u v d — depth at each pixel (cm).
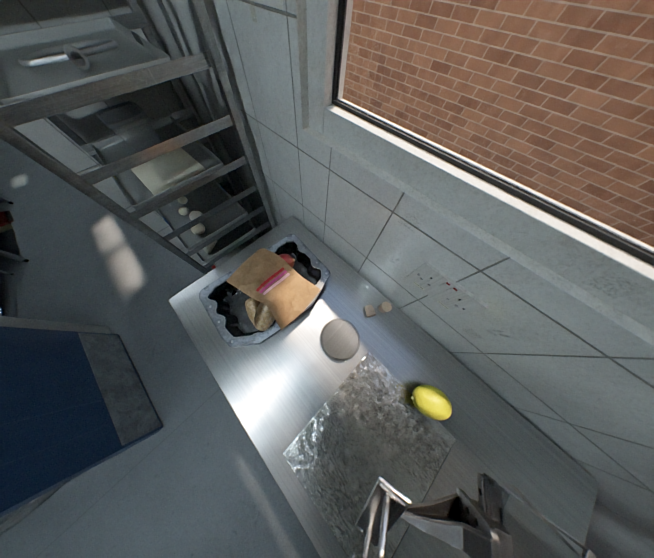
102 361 112.9
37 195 204.5
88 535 94.7
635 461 31.6
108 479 103.9
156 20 57.4
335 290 60.4
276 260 56.1
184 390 123.0
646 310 20.7
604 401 28.9
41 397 79.8
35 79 38.0
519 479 40.7
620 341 22.7
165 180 59.1
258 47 35.0
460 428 44.6
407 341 53.4
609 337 23.2
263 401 46.9
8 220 187.4
